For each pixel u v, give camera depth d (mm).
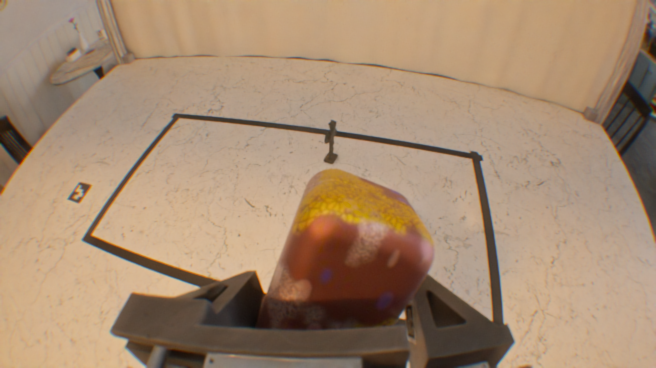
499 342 79
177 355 70
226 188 536
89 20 1512
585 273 405
